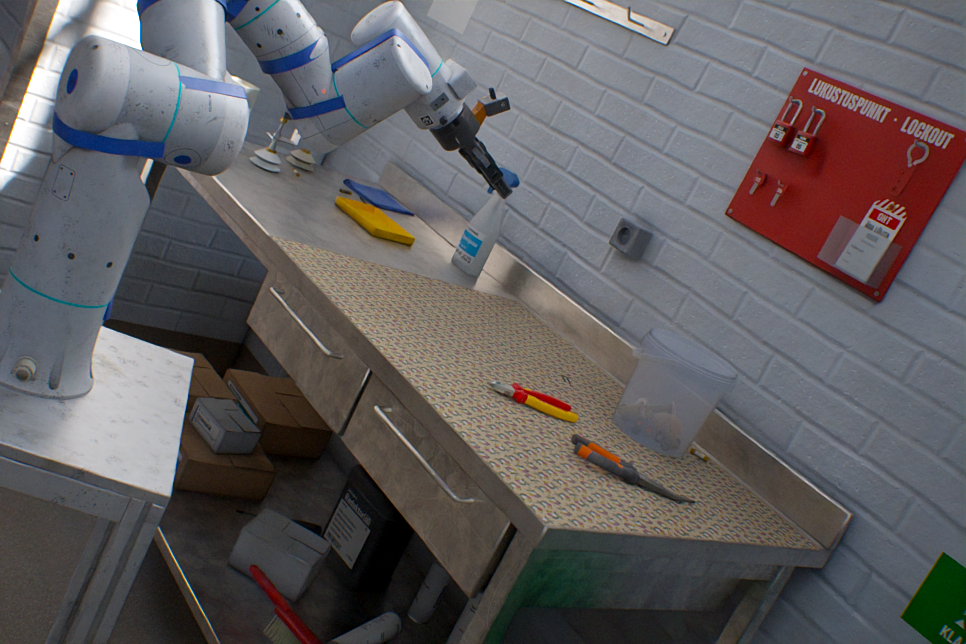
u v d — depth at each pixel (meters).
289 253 2.227
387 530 2.558
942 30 2.083
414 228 2.988
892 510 1.980
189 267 3.551
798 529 2.064
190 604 2.306
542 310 2.702
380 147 3.407
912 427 1.982
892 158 2.101
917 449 1.967
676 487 1.967
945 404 1.945
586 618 2.455
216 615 2.275
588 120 2.747
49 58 3.031
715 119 2.448
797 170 2.254
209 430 2.734
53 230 1.300
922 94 2.089
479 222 2.762
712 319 2.353
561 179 2.780
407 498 1.837
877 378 2.049
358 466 2.644
